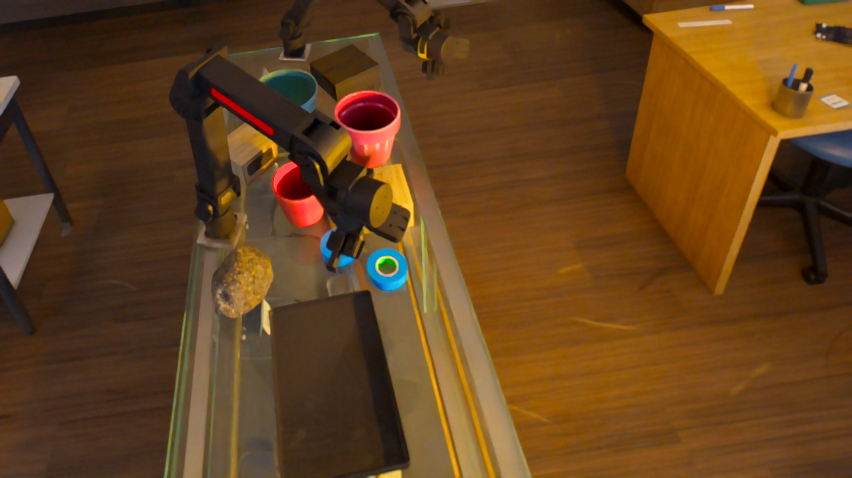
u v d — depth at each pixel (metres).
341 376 0.889
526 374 1.729
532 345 1.799
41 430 1.753
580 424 1.602
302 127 0.803
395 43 3.339
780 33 1.814
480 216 2.237
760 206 2.129
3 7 3.877
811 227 1.918
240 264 0.993
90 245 2.338
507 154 2.497
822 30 1.797
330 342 0.936
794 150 2.333
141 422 1.740
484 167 2.449
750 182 1.627
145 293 2.118
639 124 2.155
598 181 2.315
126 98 3.185
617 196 2.242
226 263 1.007
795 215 2.081
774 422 1.554
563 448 1.559
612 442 1.557
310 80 1.407
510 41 3.221
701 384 1.652
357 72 1.479
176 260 2.227
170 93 0.924
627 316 1.842
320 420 0.839
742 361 1.691
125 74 3.393
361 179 0.801
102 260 2.268
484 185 2.365
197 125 0.955
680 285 1.908
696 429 1.561
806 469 1.460
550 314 1.876
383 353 0.909
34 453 1.701
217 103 0.967
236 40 3.575
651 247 2.039
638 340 1.775
